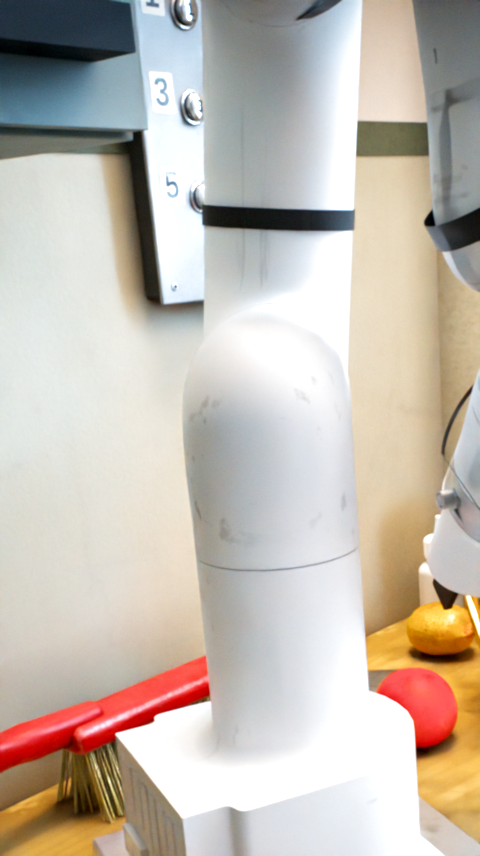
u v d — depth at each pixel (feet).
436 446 3.290
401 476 3.185
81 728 2.188
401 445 3.164
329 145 1.892
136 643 2.532
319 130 1.877
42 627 2.336
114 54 1.249
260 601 1.653
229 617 1.684
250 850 1.627
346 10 1.787
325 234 1.929
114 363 2.379
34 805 2.324
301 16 1.643
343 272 1.968
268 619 1.660
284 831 1.645
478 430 1.675
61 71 1.262
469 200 1.520
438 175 1.564
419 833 1.872
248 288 1.927
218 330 1.641
